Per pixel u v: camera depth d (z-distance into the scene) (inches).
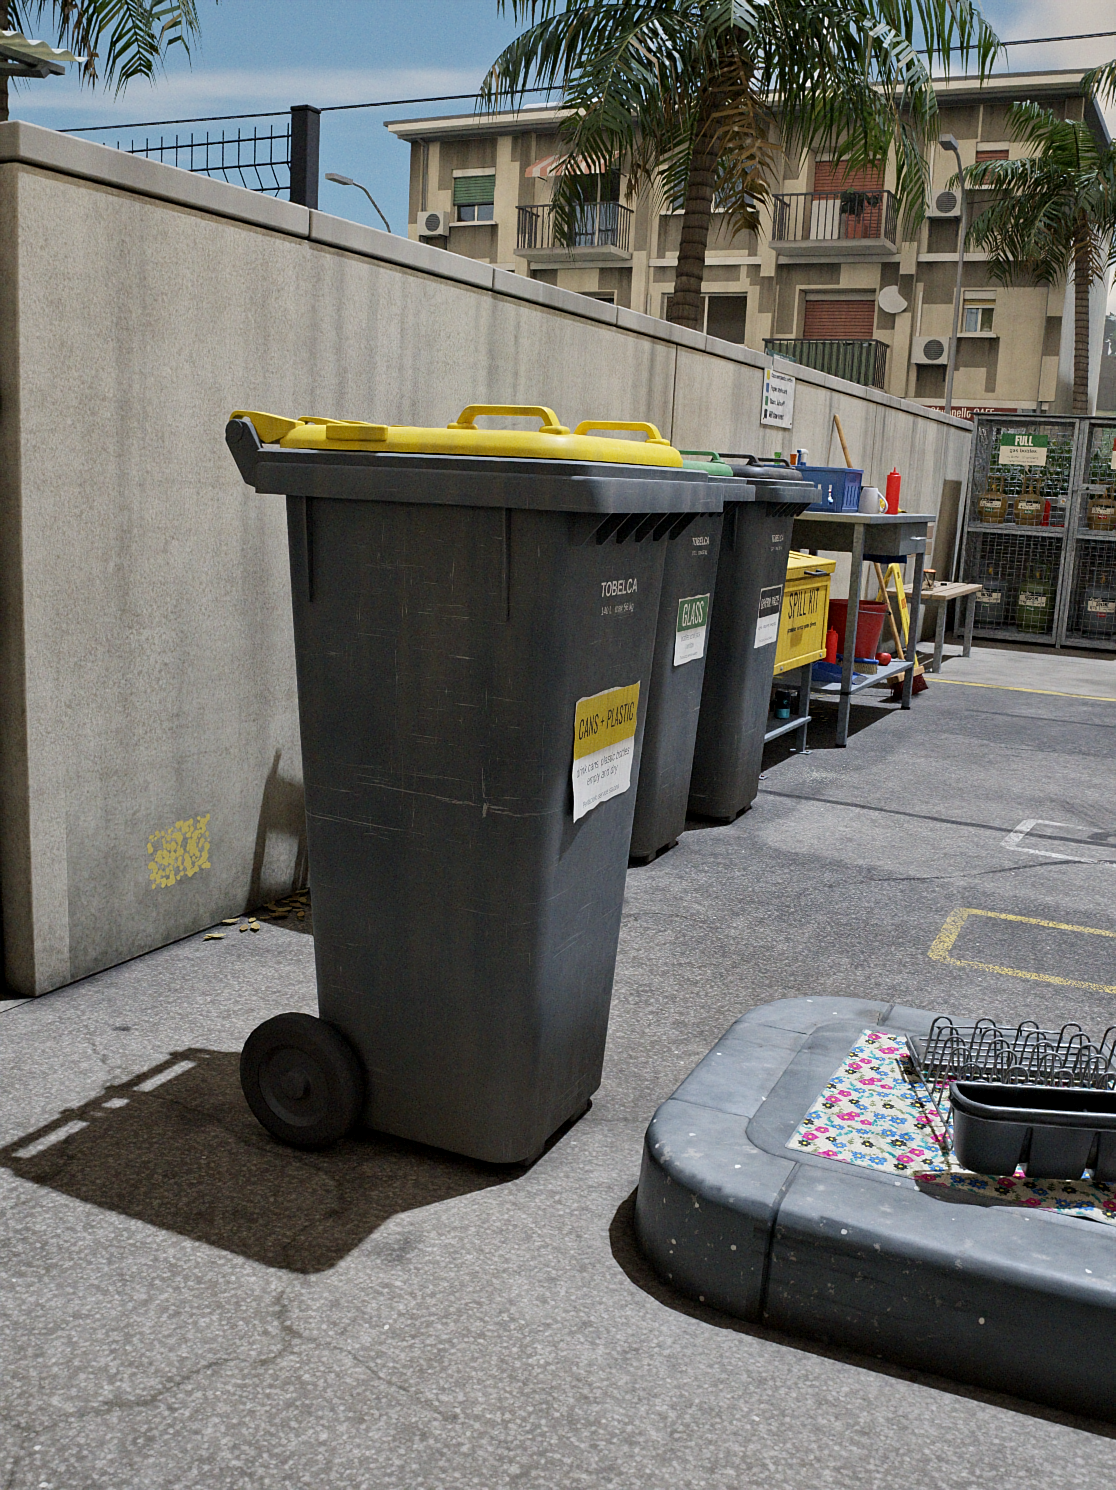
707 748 152.05
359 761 71.81
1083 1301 56.03
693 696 140.38
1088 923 124.30
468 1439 53.77
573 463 62.46
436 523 66.84
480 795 69.07
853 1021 83.79
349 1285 63.82
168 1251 65.73
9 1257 64.34
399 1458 52.49
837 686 206.07
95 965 100.45
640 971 107.12
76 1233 66.76
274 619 114.20
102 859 99.74
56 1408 54.08
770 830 152.85
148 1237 66.83
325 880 74.48
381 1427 54.20
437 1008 73.07
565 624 66.92
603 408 165.73
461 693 68.28
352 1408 55.24
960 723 230.59
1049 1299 56.58
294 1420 54.32
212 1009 95.48
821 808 164.48
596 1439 54.13
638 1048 92.54
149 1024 92.33
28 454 88.66
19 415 87.62
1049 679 292.54
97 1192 70.69
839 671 218.82
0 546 90.06
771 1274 61.74
